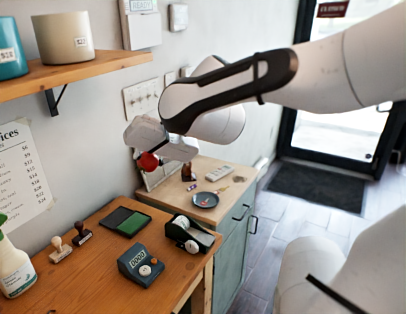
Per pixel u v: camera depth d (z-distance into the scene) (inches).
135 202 41.15
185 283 28.85
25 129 28.54
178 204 42.90
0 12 23.69
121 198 42.18
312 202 96.99
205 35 51.60
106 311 26.58
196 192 45.46
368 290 12.20
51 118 30.67
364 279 12.39
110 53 26.98
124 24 34.42
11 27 17.91
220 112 20.17
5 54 17.82
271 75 14.69
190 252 31.83
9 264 26.56
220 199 43.55
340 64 13.33
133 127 25.67
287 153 124.57
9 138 27.42
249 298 66.90
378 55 12.19
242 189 45.64
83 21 21.90
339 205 94.66
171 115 19.24
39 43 22.00
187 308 55.01
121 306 26.96
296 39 100.41
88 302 27.48
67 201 35.65
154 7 37.51
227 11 55.81
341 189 102.48
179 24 43.16
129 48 35.75
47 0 26.58
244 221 52.35
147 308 26.67
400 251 11.51
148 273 28.69
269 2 72.66
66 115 32.12
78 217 37.96
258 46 74.42
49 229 34.55
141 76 40.57
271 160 121.42
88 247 33.81
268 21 75.62
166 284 28.85
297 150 121.48
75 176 35.59
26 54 26.49
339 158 113.25
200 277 35.02
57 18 20.61
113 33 34.35
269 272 73.04
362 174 110.57
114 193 42.64
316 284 14.39
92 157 37.04
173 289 28.31
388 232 12.17
